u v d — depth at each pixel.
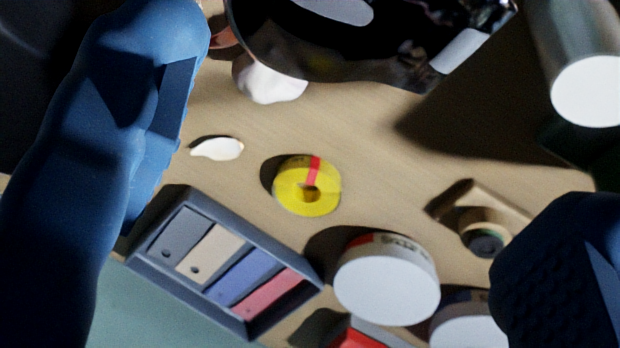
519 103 0.506
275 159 0.592
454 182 0.558
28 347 0.078
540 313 0.135
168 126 0.114
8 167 0.519
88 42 0.128
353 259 0.585
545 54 0.404
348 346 0.643
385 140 0.553
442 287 0.621
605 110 0.383
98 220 0.095
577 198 0.141
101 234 0.094
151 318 0.692
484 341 0.594
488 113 0.517
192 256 0.675
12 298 0.081
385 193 0.581
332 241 0.626
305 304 0.679
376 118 0.544
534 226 0.146
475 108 0.518
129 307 0.689
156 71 0.125
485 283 0.606
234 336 0.722
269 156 0.592
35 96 0.568
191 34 0.130
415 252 0.582
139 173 0.115
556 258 0.137
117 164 0.105
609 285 0.125
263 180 0.608
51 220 0.093
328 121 0.557
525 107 0.507
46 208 0.094
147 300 0.704
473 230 0.540
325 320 0.684
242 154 0.599
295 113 0.562
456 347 0.607
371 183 0.580
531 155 0.527
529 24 0.446
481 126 0.524
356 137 0.559
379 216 0.596
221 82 0.564
